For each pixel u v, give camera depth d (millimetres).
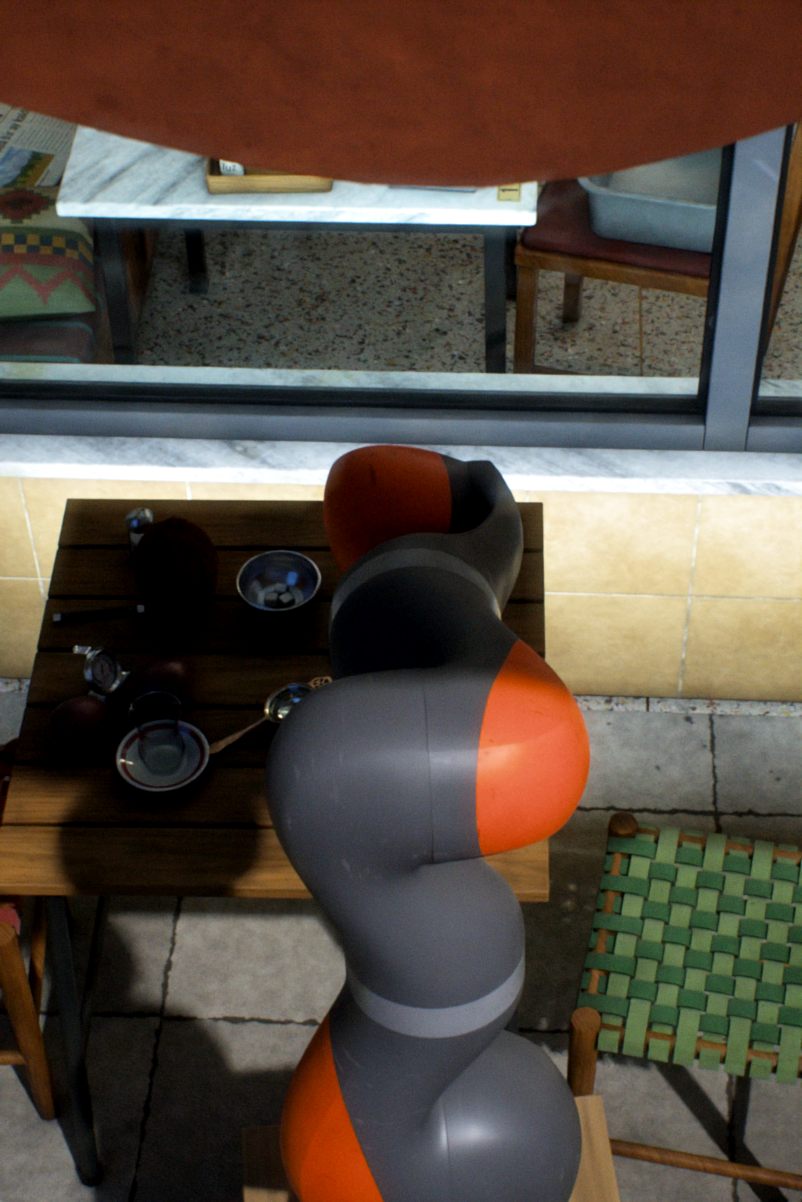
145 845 2476
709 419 3129
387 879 1531
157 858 2464
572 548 3288
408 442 3197
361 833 1489
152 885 2439
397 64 541
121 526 2827
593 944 2714
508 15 529
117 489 3256
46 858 2468
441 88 545
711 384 3081
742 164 2809
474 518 1841
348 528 1818
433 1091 1674
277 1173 2185
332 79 545
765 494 3148
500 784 1473
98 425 3211
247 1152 2201
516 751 1475
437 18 531
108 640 2692
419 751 1469
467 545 1737
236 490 3242
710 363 3085
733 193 2842
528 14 528
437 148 558
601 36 532
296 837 1512
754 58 535
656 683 3500
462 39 534
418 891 1561
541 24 530
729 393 3091
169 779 2535
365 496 1815
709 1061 2610
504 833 1492
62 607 2732
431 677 1510
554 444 3182
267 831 2486
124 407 3196
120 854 2469
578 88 542
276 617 2673
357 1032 1667
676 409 3150
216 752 2560
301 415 3176
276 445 3207
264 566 2733
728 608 3363
